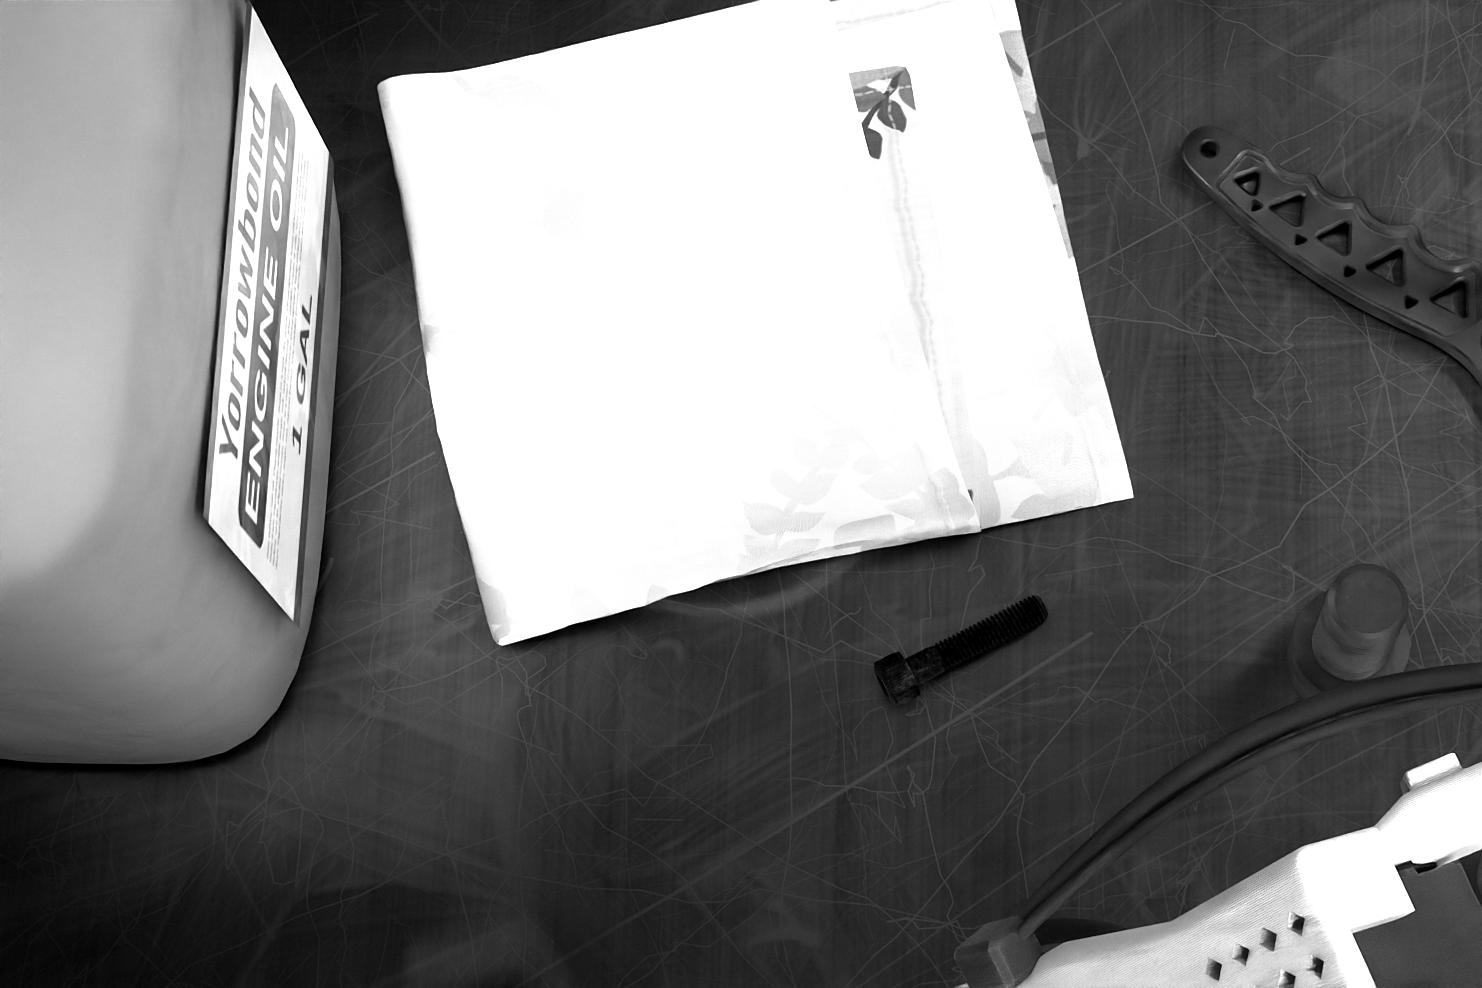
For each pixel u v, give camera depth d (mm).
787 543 900
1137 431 920
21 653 772
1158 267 934
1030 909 665
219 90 791
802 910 884
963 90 950
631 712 902
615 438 919
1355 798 887
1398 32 953
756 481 914
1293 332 927
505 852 892
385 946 886
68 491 715
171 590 782
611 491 915
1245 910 621
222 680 849
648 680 905
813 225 936
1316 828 885
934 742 896
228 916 890
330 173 911
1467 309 921
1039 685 900
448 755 901
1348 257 926
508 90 956
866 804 892
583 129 949
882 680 890
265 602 857
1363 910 614
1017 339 926
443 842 893
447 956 884
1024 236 936
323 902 890
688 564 903
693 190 940
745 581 912
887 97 949
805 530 902
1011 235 936
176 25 754
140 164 735
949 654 894
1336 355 924
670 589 900
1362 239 928
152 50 744
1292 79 950
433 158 943
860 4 961
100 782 902
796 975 879
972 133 946
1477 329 916
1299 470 915
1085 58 954
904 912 883
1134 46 955
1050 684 900
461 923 887
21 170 706
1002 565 910
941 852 887
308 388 885
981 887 884
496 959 883
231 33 809
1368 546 907
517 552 906
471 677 907
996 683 900
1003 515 910
